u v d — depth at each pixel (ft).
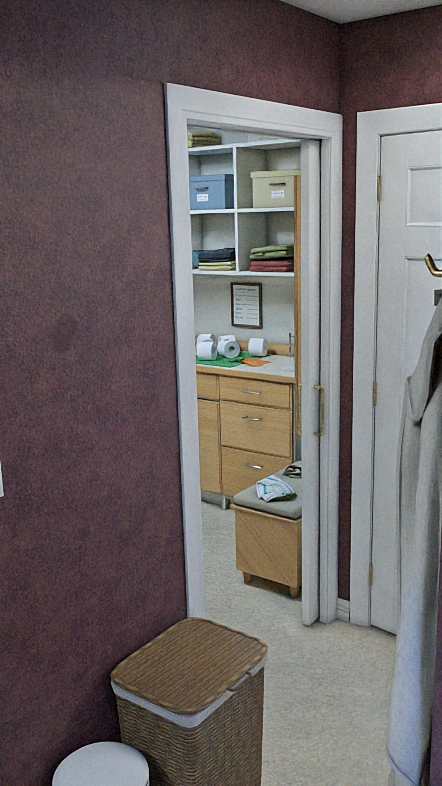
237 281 15.709
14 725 6.174
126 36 6.255
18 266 5.648
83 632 6.708
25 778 6.348
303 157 9.163
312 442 10.078
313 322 9.702
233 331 16.048
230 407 14.300
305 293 9.550
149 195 6.714
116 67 6.207
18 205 5.580
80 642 6.692
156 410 7.154
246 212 14.364
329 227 9.449
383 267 9.382
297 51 8.377
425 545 3.420
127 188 6.480
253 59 7.729
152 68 6.550
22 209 5.614
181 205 7.017
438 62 8.477
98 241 6.280
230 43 7.390
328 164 9.261
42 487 6.107
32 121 5.591
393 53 8.757
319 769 7.979
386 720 8.711
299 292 10.422
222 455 14.692
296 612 11.113
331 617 10.821
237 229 14.197
